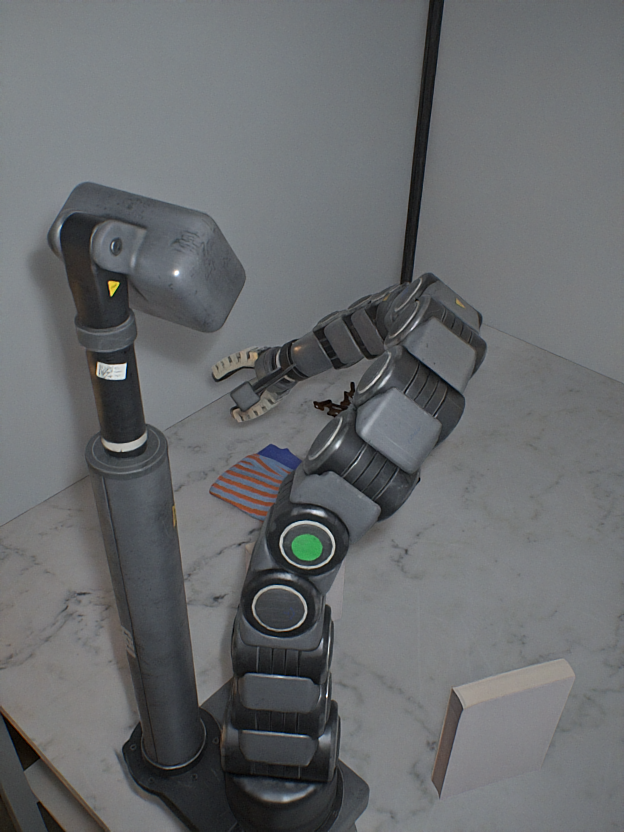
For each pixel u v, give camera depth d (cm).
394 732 96.6
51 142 100.0
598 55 130.5
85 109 101.6
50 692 99.7
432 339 54.0
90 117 102.6
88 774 91.7
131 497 50.7
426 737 96.2
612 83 131.0
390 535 122.0
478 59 144.8
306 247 148.2
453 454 137.3
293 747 61.8
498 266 162.1
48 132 99.1
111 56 101.1
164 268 42.4
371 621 109.3
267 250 140.1
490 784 91.9
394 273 176.0
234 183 126.9
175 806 70.0
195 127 116.1
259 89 122.3
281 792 64.5
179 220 43.2
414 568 116.9
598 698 101.0
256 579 54.5
